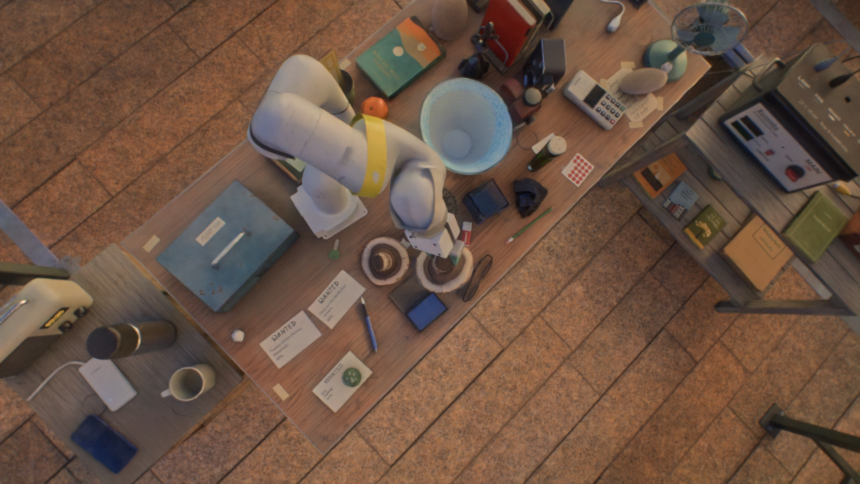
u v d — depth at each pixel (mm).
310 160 658
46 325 1060
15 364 1074
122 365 1178
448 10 1185
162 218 1113
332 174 677
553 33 1288
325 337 1128
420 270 943
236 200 1051
